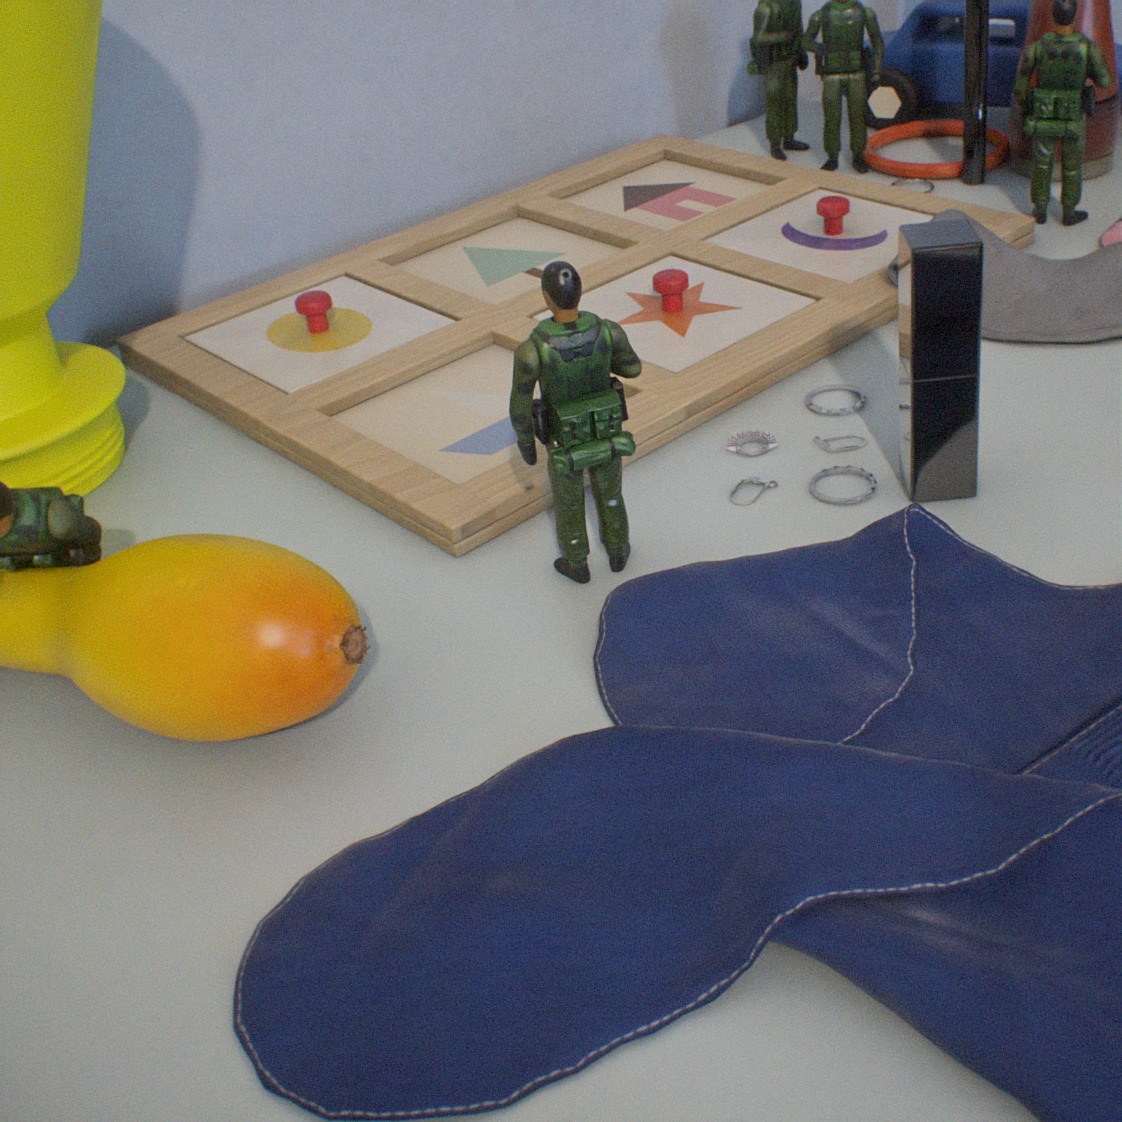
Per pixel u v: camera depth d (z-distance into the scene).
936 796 0.312
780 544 0.422
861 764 0.319
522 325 0.548
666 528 0.435
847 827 0.305
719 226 0.620
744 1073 0.269
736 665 0.366
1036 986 0.265
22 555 0.372
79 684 0.358
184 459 0.501
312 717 0.372
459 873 0.315
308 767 0.355
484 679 0.379
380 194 0.675
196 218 0.620
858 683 0.355
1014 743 0.336
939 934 0.279
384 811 0.339
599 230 0.630
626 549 0.420
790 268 0.573
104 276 0.602
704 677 0.366
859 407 0.488
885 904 0.291
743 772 0.321
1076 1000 0.264
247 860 0.329
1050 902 0.292
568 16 0.712
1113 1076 0.248
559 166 0.738
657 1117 0.263
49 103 0.420
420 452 0.479
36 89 0.412
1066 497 0.430
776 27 0.693
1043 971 0.271
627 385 0.497
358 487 0.461
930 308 0.404
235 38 0.606
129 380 0.562
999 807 0.305
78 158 0.448
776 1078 0.267
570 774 0.333
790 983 0.286
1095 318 0.524
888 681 0.355
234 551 0.350
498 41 0.690
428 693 0.376
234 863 0.328
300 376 0.528
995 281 0.545
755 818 0.309
